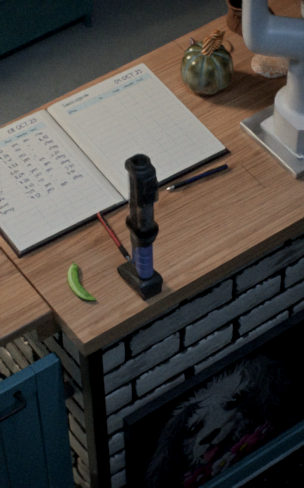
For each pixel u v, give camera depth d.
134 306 2.701
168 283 2.735
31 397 2.835
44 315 2.695
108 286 2.733
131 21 4.636
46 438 2.960
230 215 2.844
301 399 3.416
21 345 3.132
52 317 2.716
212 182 2.902
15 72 4.490
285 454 3.572
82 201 2.857
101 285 2.735
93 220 2.838
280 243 2.849
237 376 3.136
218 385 3.109
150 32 4.600
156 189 2.491
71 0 4.458
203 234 2.813
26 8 4.361
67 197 2.865
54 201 2.858
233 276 2.906
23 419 2.870
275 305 3.085
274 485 3.518
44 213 2.838
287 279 3.042
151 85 3.069
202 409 3.137
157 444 3.114
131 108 3.025
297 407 3.432
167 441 3.134
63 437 3.000
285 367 3.252
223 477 3.450
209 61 2.999
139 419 2.992
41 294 2.725
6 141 2.968
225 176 2.912
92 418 2.919
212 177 2.911
